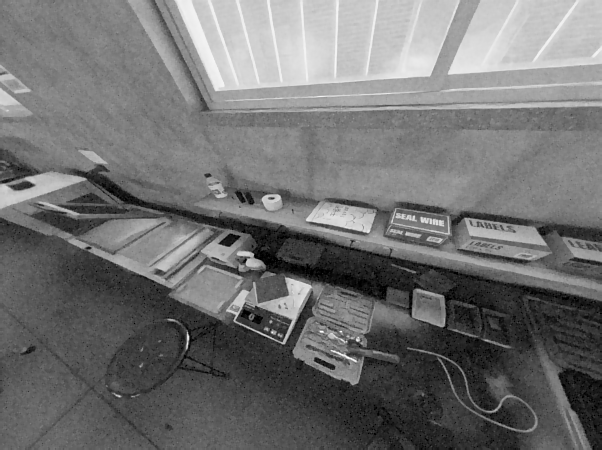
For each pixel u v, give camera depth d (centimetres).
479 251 61.3
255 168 92.2
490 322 83.4
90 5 56.0
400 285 101.5
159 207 204.2
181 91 70.3
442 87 52.3
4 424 118.1
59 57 77.1
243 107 75.5
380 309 92.0
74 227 169.7
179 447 105.6
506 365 71.9
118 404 121.9
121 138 112.8
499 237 57.7
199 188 131.9
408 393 67.6
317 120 60.5
